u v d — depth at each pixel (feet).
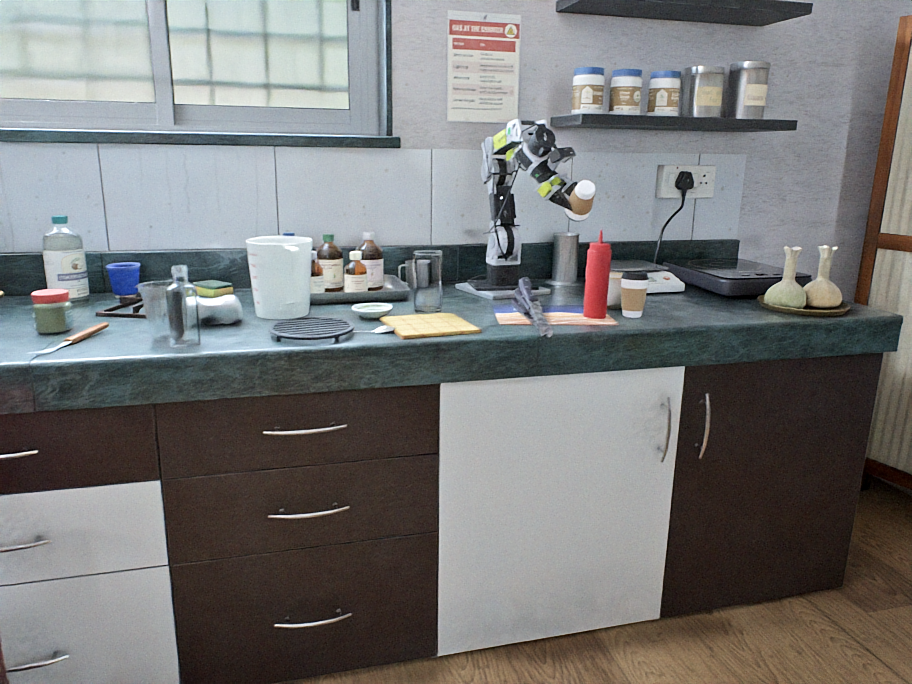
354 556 5.111
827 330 5.637
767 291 5.978
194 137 6.057
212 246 6.403
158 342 4.647
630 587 5.845
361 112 7.025
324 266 6.247
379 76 6.722
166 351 4.443
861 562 7.012
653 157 7.307
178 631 4.902
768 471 5.919
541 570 5.570
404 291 6.027
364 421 4.871
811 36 7.437
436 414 4.999
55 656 4.663
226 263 6.412
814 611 6.241
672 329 5.263
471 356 4.894
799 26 7.373
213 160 6.227
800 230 8.004
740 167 7.598
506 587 5.523
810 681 5.404
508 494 5.317
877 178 7.500
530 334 5.000
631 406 5.406
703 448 5.551
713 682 5.378
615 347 5.173
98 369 4.273
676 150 7.362
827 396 5.882
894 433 7.668
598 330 5.144
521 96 6.799
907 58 7.115
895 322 5.789
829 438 6.003
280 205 6.466
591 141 7.096
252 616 5.020
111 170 6.037
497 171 6.352
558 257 6.890
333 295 5.883
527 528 5.437
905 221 7.336
